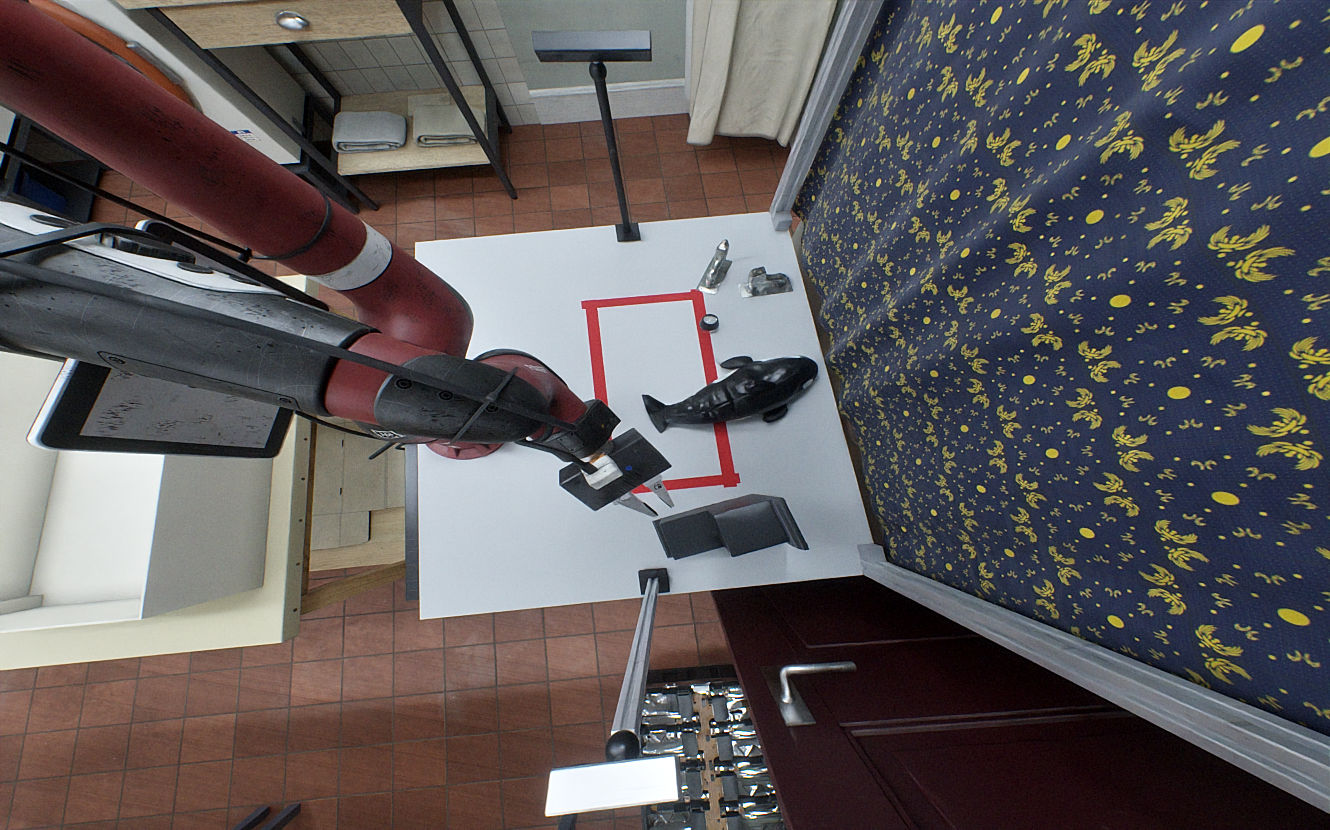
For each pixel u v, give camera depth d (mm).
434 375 238
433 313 491
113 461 800
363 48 1658
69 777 1406
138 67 1229
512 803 1378
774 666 669
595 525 778
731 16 1317
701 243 926
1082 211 338
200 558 656
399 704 1451
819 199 820
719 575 755
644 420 827
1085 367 358
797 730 507
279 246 352
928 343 548
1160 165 285
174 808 1382
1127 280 304
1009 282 418
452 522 782
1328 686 243
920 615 870
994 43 392
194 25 1156
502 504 789
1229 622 289
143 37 1180
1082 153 324
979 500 505
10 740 1433
